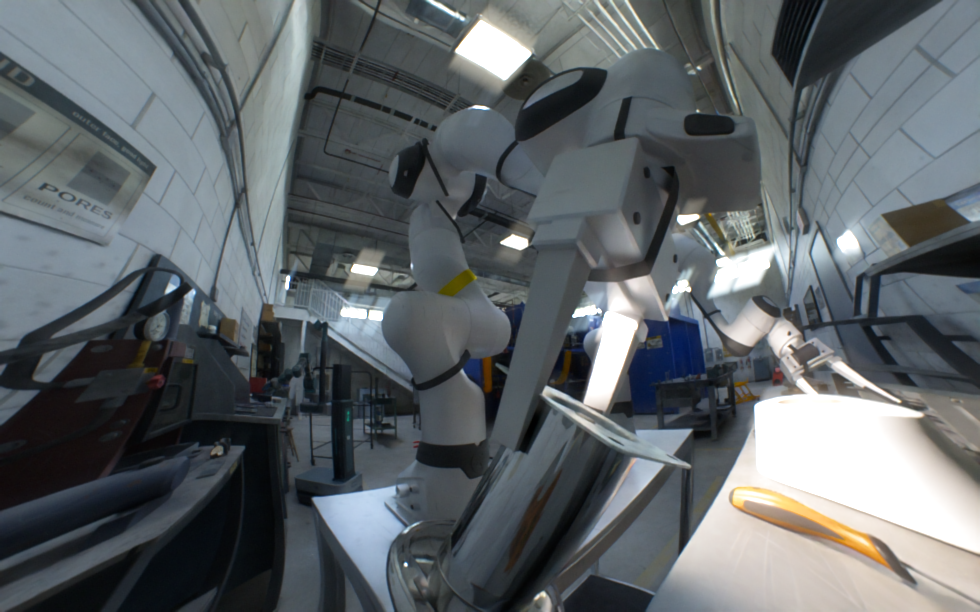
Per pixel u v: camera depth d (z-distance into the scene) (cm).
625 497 45.4
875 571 18.5
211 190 127.8
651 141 15.0
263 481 101.6
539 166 28.4
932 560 20.4
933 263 74.7
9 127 62.0
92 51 72.7
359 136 543.2
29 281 65.6
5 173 61.5
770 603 15.3
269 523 97.0
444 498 38.7
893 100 92.9
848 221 133.3
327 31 302.4
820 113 123.9
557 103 21.8
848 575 17.8
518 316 779.6
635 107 16.1
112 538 41.3
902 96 90.7
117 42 77.0
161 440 67.9
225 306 208.2
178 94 91.0
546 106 22.5
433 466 40.8
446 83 446.9
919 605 17.2
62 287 69.5
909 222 73.8
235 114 124.0
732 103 345.8
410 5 211.2
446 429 42.1
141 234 83.6
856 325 169.8
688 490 81.2
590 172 13.5
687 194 17.5
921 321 109.2
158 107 84.7
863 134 105.0
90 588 37.4
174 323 68.7
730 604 15.1
